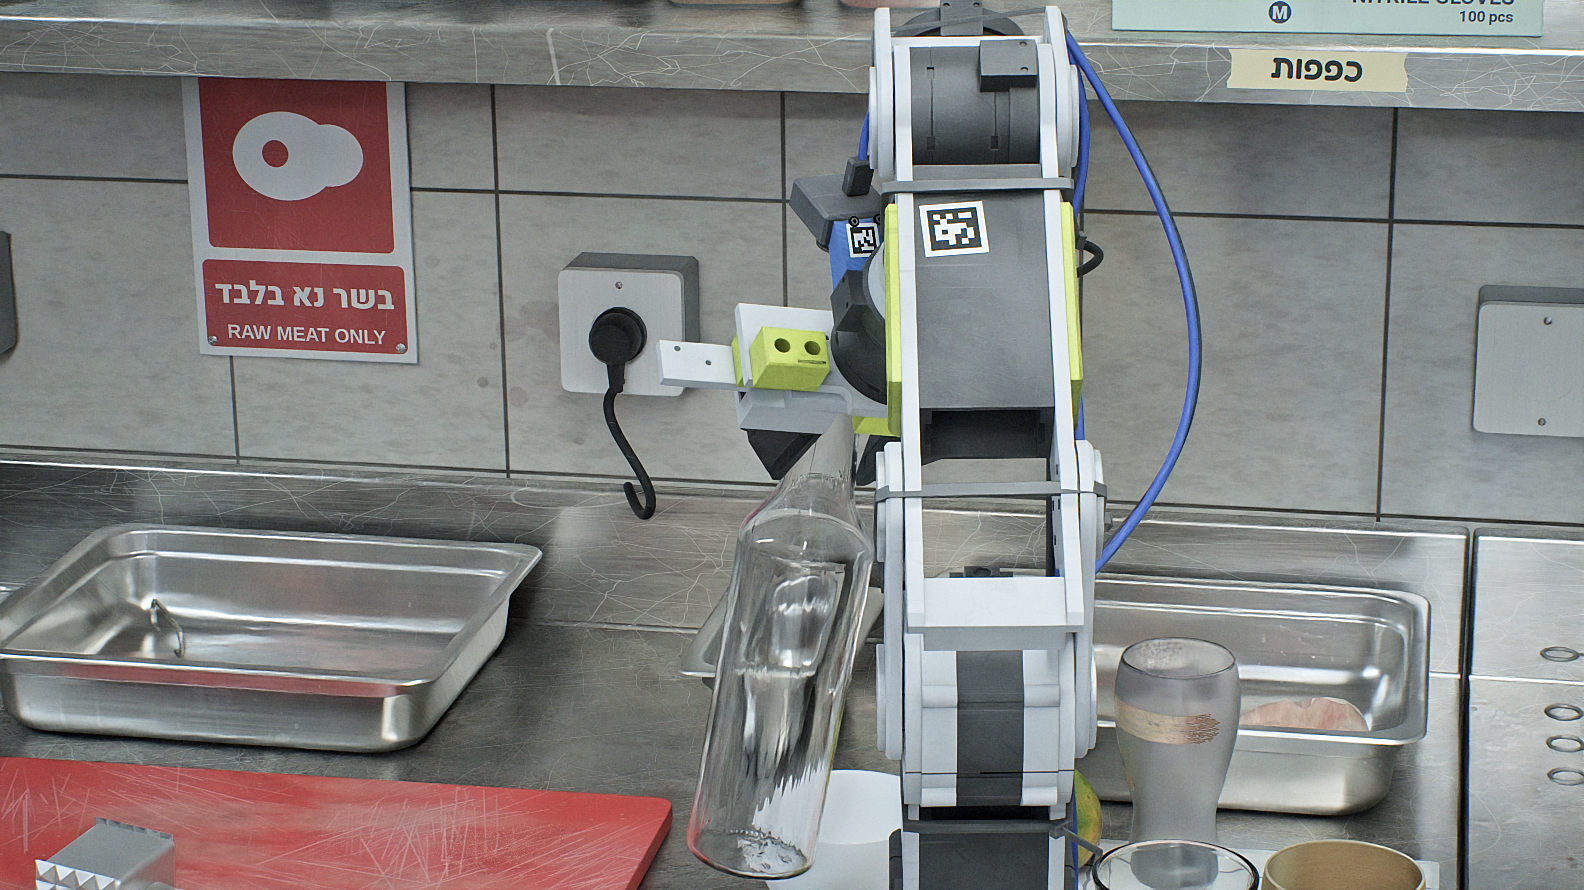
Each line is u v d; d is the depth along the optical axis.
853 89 1.838
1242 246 2.089
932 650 1.161
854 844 1.707
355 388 2.245
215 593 2.239
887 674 1.201
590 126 2.155
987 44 1.264
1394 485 2.115
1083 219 2.105
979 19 1.348
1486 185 2.046
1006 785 1.205
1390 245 2.069
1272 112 2.060
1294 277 2.088
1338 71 1.779
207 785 1.928
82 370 2.284
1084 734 1.212
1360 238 2.072
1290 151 2.065
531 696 2.102
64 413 2.296
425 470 2.253
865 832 1.806
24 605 2.106
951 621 1.147
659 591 2.211
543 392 2.217
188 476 2.258
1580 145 2.027
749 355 1.417
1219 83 1.795
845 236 1.447
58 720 2.032
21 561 2.304
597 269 2.125
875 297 1.387
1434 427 2.098
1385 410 2.102
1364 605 2.086
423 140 2.181
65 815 1.888
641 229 2.169
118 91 2.216
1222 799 1.897
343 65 1.896
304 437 2.264
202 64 1.914
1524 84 1.761
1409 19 1.797
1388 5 1.797
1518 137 2.033
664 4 1.936
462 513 2.223
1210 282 2.100
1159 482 1.296
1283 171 2.069
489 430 2.234
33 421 2.303
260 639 2.208
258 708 1.999
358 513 2.239
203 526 2.267
